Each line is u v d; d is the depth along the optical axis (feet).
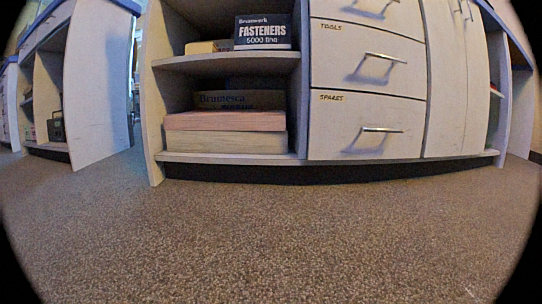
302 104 1.540
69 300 0.274
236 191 1.703
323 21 1.316
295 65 1.825
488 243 0.519
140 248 0.835
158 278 0.663
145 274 0.661
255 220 1.269
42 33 1.149
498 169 1.588
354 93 1.447
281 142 1.748
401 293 0.534
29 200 0.735
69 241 0.632
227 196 1.601
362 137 1.528
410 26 1.272
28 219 0.534
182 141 1.738
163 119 1.703
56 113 2.167
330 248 0.961
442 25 1.224
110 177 1.716
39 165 1.554
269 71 2.288
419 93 1.423
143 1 9.644
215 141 1.741
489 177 1.424
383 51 1.353
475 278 0.363
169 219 1.182
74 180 1.445
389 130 1.367
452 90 1.392
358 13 1.282
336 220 1.240
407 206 1.288
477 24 1.123
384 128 1.374
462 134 1.501
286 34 1.488
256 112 1.933
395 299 0.514
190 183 1.812
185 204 1.413
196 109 2.521
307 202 1.517
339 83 1.432
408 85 1.412
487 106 1.396
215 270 0.793
